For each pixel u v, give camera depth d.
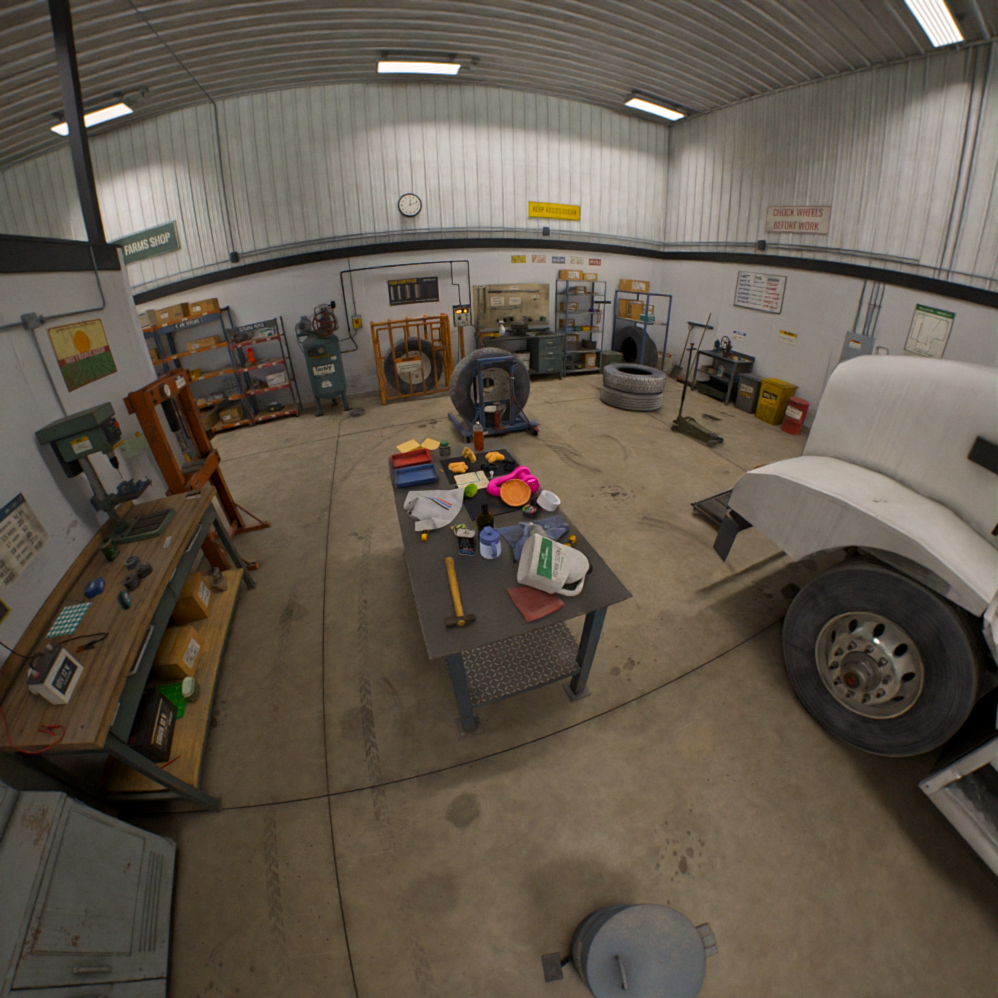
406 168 4.732
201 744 1.341
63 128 2.012
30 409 1.146
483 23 2.645
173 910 0.794
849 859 0.894
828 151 2.994
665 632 2.173
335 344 5.407
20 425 1.080
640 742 1.603
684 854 1.122
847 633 1.320
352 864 1.139
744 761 1.426
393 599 2.500
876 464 1.484
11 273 0.914
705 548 2.821
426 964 0.820
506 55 3.376
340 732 1.679
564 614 1.313
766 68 2.705
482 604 1.368
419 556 1.604
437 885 1.092
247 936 0.800
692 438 4.677
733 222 5.003
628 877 1.081
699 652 2.019
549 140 5.010
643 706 1.771
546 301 6.733
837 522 1.308
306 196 4.491
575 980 0.759
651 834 1.222
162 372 5.022
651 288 7.226
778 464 1.792
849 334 3.781
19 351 1.045
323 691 1.885
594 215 6.030
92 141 2.607
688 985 0.507
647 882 1.051
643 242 6.547
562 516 1.824
